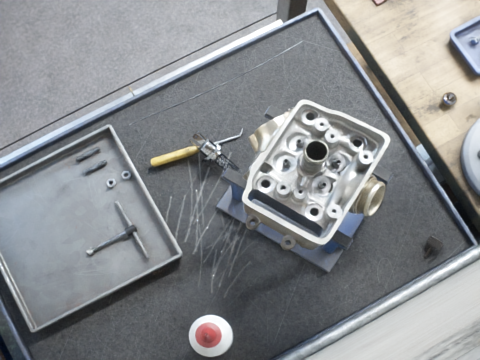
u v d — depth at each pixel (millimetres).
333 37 1099
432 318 545
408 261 1007
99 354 972
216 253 1010
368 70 1905
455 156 1091
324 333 962
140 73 2093
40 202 1025
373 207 869
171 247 1008
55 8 2151
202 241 1014
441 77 1125
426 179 1039
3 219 1018
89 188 1030
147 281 999
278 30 1098
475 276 716
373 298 993
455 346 299
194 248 1012
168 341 977
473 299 511
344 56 1089
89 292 991
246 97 1071
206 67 1086
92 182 1033
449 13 1156
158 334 980
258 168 853
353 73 1082
